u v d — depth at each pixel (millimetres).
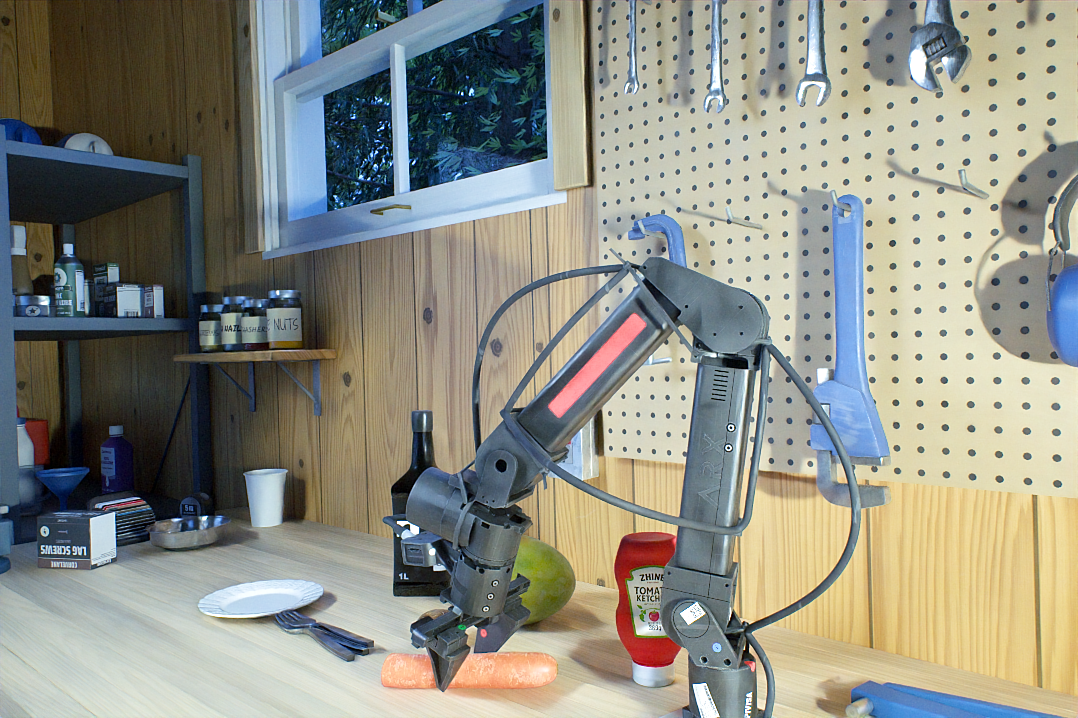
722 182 1049
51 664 987
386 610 1149
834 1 944
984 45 841
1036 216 813
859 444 873
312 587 1224
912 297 894
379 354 1605
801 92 919
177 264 2213
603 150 1178
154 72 2272
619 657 951
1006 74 828
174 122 2197
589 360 767
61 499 1976
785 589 1035
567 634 1032
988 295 844
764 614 1055
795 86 979
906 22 891
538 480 821
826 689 851
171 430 2247
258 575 1355
